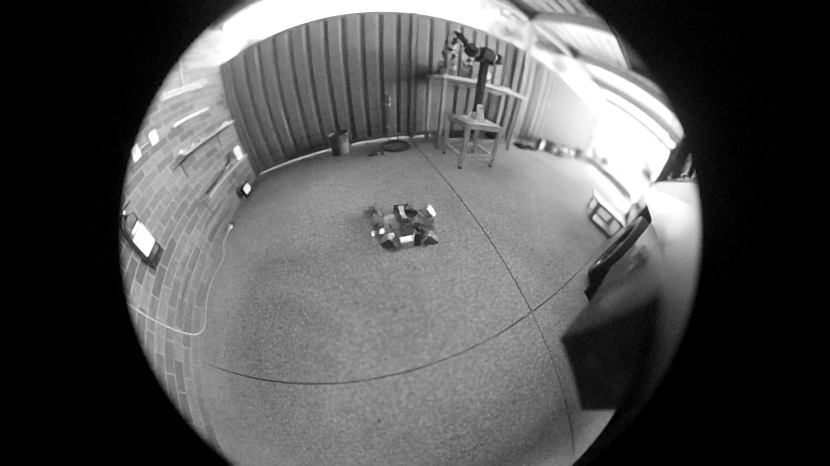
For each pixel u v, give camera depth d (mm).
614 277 264
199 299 481
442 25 809
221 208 923
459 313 695
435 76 1200
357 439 298
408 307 716
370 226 1015
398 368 541
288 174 1510
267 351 491
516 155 1956
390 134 1932
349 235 968
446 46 1078
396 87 1463
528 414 321
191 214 512
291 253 870
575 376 176
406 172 1423
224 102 593
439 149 1800
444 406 426
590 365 145
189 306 351
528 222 1077
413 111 1746
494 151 1428
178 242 356
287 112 1220
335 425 331
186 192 430
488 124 1219
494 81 1507
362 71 1193
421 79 1421
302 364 497
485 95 1697
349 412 389
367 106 1564
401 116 1777
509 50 1045
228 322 511
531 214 1138
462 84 1468
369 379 518
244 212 1127
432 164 1541
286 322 612
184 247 419
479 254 899
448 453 254
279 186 1361
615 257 436
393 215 1074
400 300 736
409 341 618
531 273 812
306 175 1453
